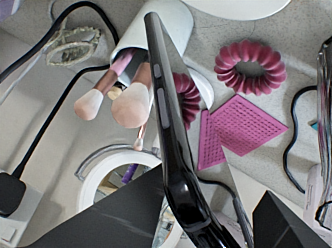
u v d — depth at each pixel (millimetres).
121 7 457
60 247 60
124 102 314
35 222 462
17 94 524
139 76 345
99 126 565
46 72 562
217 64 452
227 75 462
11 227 409
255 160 617
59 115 542
